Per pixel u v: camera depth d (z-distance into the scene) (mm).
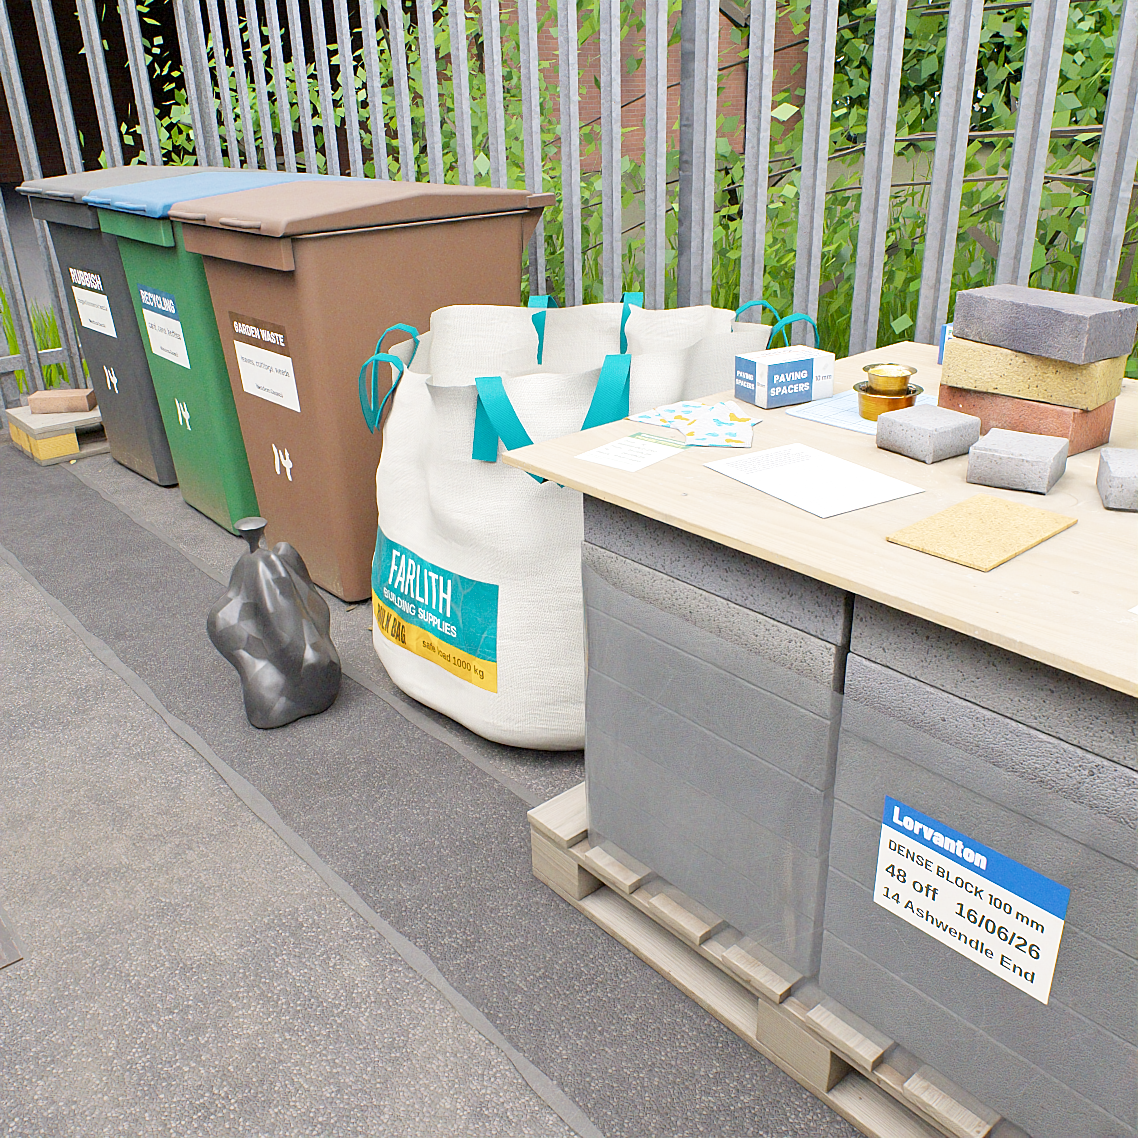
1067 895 1047
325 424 2558
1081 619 1009
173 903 1782
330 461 2603
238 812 2006
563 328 2553
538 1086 1434
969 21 1889
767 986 1412
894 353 2010
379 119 3355
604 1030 1518
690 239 2597
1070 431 1421
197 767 2146
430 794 2038
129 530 3330
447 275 2632
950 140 1988
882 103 2070
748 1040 1487
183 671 2501
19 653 2607
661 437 1562
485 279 2713
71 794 2070
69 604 2852
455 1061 1478
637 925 1681
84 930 1730
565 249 2866
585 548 1514
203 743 2217
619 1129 1374
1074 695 1004
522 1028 1525
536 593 1988
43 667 2540
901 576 1106
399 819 1970
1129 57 1721
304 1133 1381
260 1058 1488
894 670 1161
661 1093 1421
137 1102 1427
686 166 2541
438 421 1936
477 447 1912
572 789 1818
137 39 4083
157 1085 1451
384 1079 1454
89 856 1900
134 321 3402
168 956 1671
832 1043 1345
